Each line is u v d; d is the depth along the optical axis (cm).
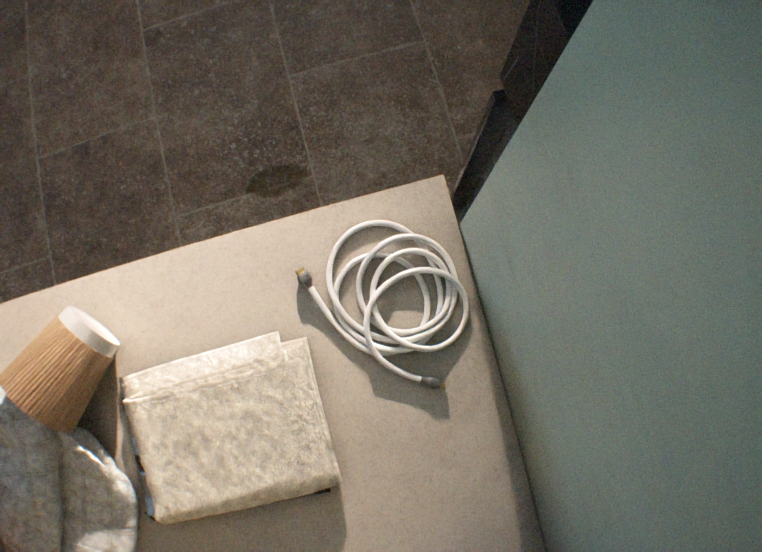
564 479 45.3
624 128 21.0
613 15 19.0
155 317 64.5
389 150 159.6
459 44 162.7
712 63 14.4
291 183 159.0
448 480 62.3
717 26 13.6
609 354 29.0
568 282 32.8
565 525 48.7
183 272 65.0
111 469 60.9
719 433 19.2
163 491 59.2
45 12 166.5
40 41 165.3
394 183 158.6
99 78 163.4
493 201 45.8
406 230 64.4
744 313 16.2
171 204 159.1
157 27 164.8
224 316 64.4
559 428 43.2
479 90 161.1
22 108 163.0
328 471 60.3
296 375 61.0
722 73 14.1
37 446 56.8
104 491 59.4
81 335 57.0
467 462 62.4
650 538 28.3
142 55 163.9
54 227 158.8
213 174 159.6
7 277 157.6
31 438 56.7
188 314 64.5
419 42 163.1
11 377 54.6
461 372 63.4
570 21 24.2
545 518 57.5
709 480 20.6
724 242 16.4
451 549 61.5
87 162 160.7
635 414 27.2
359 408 63.2
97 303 64.7
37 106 162.9
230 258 65.0
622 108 20.7
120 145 161.0
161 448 59.8
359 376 63.5
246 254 65.1
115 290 64.9
